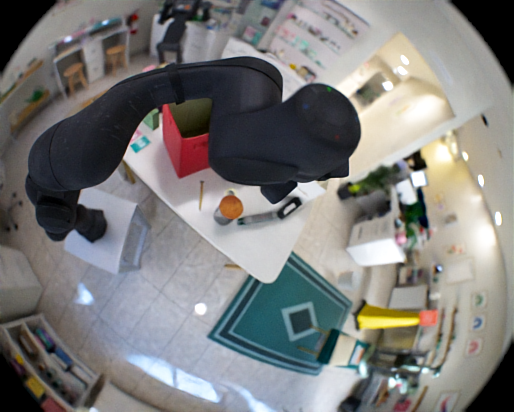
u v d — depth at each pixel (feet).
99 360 1.998
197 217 2.297
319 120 0.374
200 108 2.224
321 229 6.721
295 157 0.493
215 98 0.555
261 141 0.477
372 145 7.438
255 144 0.489
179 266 4.107
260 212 2.762
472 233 4.607
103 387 1.350
